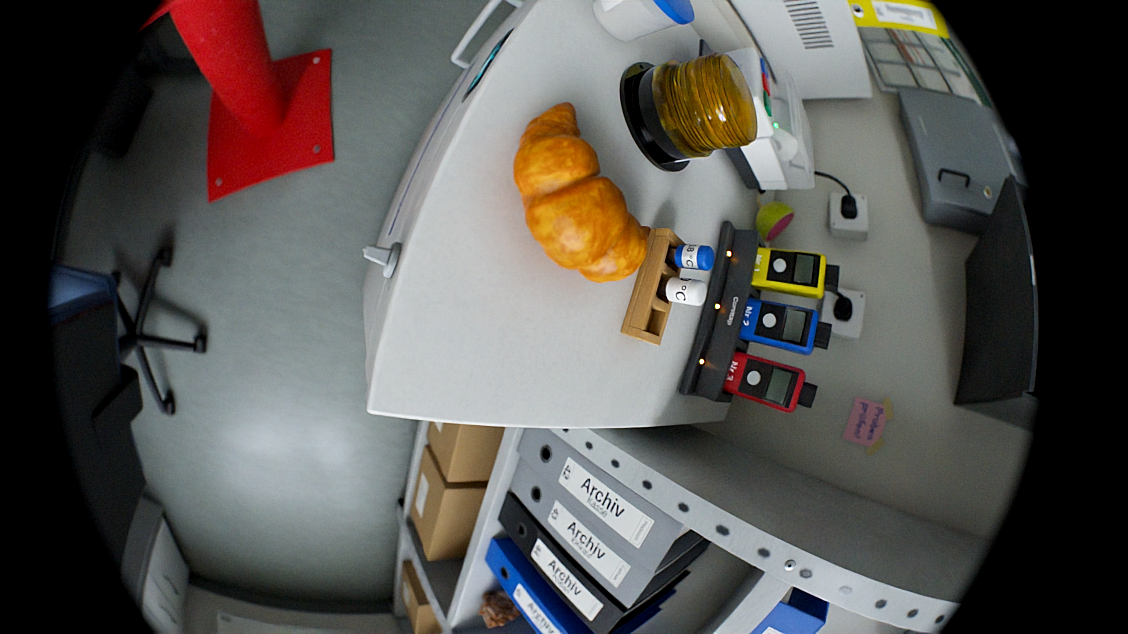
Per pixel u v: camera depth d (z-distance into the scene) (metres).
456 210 0.159
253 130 0.455
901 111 0.199
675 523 0.264
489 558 0.512
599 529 0.335
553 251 0.167
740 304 0.313
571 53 0.174
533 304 0.201
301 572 0.743
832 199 0.375
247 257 0.592
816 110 0.413
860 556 0.111
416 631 0.735
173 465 0.410
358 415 0.886
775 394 0.265
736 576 0.375
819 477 0.337
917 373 0.230
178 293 0.443
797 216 0.468
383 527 0.982
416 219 0.152
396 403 0.160
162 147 0.262
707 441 0.463
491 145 0.161
